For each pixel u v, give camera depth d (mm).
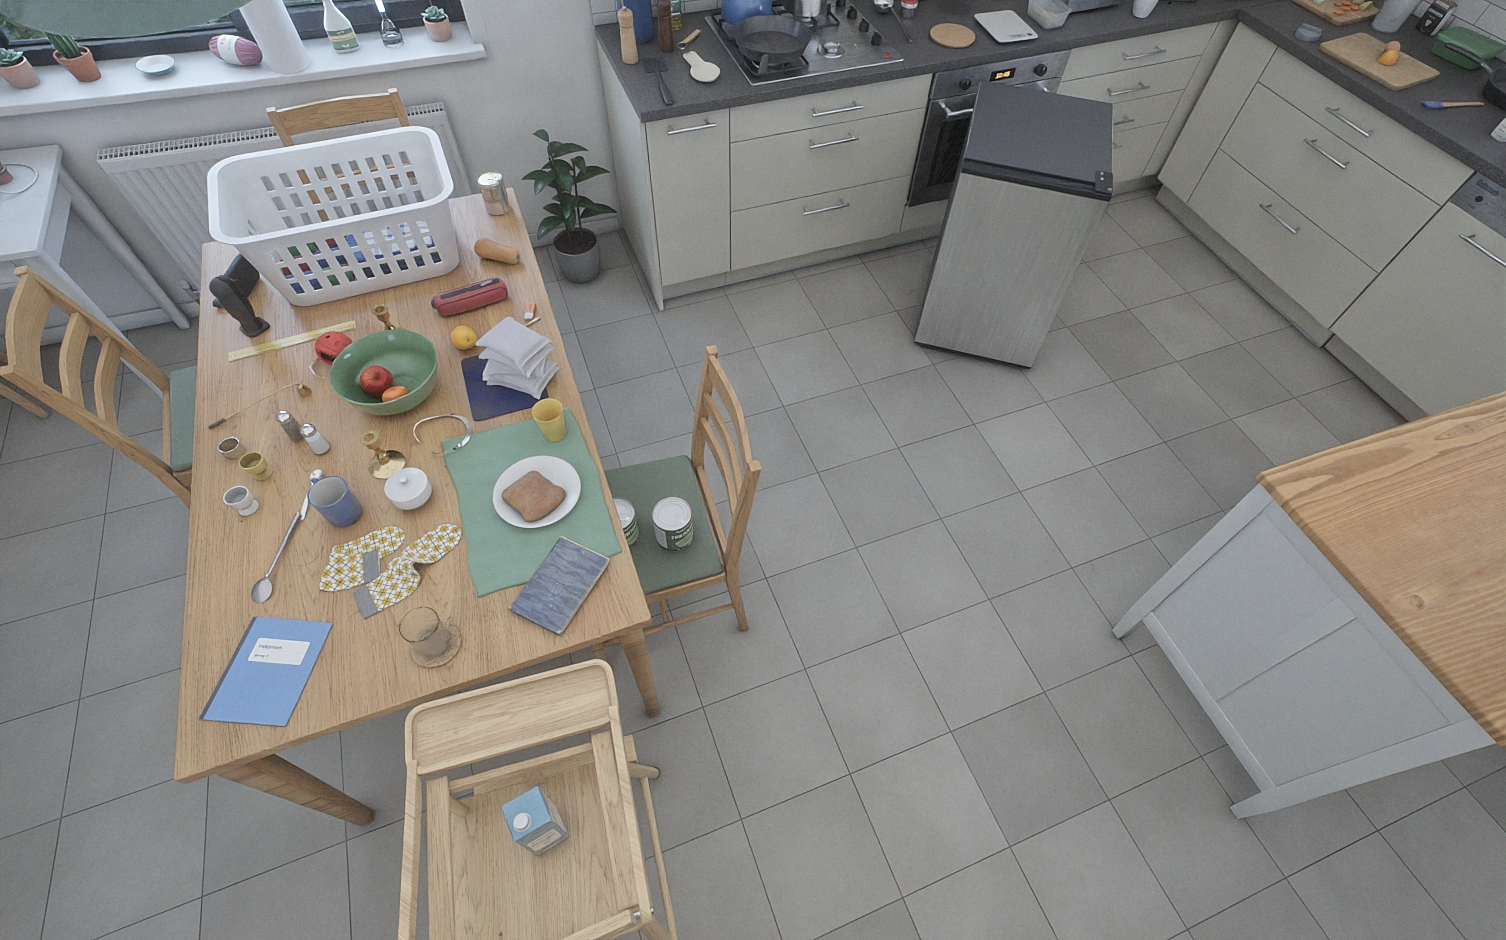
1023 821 2091
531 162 3103
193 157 2553
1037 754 2198
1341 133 2858
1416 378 2852
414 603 1605
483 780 1445
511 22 2673
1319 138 2935
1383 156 2750
